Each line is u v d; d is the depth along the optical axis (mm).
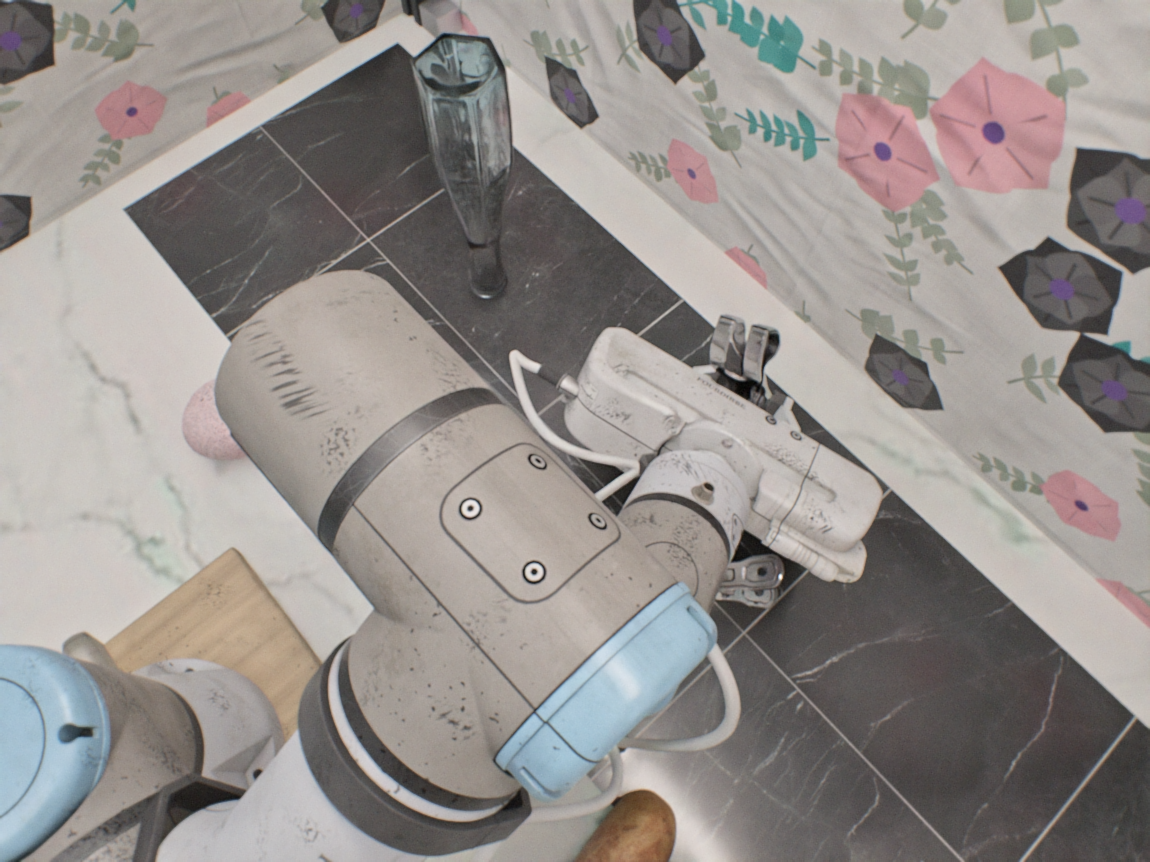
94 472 607
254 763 491
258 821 274
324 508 247
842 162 517
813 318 645
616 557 233
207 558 581
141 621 547
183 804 346
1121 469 494
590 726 211
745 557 580
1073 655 554
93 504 597
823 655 553
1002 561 581
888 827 510
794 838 508
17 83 596
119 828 327
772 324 658
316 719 253
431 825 244
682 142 634
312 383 248
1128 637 559
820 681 546
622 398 476
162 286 672
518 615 220
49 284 673
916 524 589
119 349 648
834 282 598
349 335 254
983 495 601
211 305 662
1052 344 477
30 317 660
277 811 268
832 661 551
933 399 593
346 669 255
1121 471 495
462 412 249
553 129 739
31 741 324
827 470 501
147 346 649
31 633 559
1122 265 410
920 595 569
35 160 649
